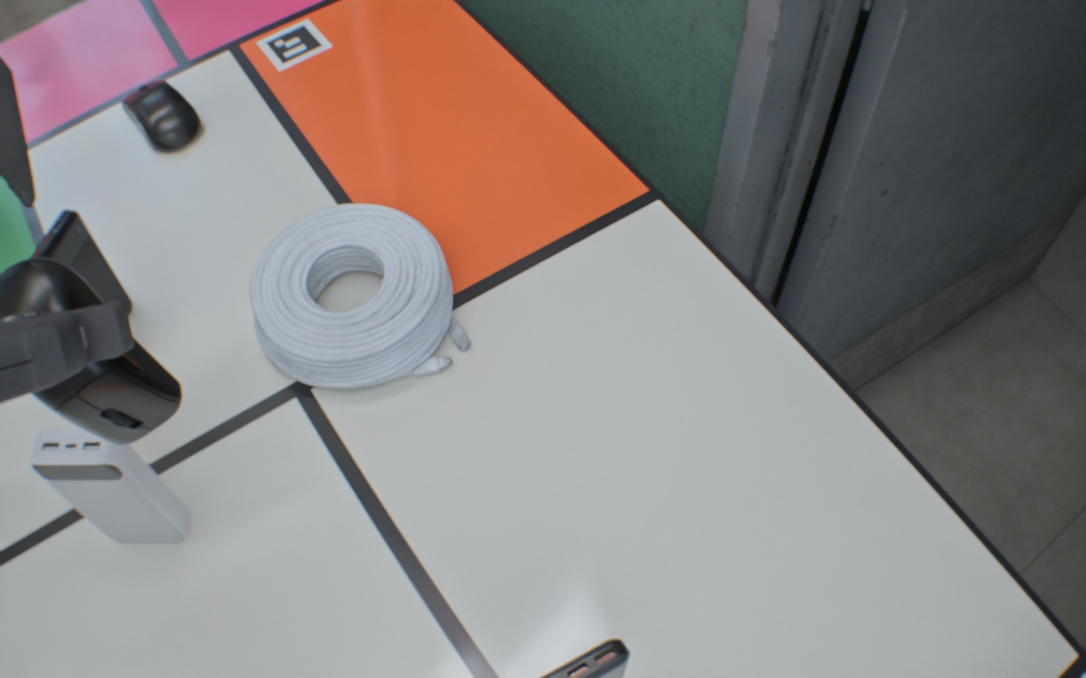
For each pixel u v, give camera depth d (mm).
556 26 1163
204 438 742
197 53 1006
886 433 746
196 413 755
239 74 983
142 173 904
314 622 661
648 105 1081
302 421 752
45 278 420
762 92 882
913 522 703
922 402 1762
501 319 806
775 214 1082
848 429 748
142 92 923
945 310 1704
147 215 873
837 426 750
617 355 786
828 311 1328
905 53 883
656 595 675
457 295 819
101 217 873
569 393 767
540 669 645
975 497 1651
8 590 664
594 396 765
